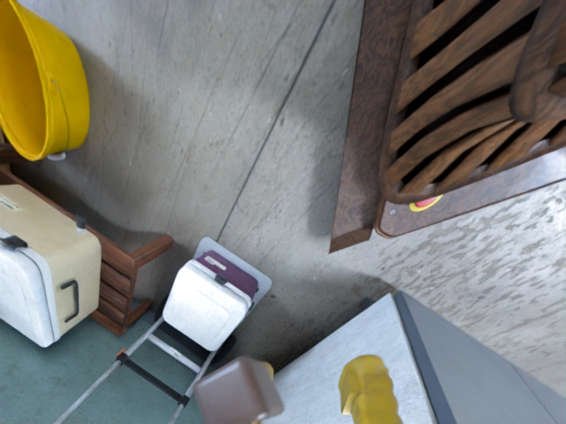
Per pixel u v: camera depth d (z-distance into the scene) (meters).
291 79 0.498
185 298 0.746
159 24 0.534
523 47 0.166
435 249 0.564
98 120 0.722
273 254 0.739
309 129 0.532
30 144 0.740
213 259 0.767
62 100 0.603
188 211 0.774
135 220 0.887
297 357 0.949
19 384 0.760
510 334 0.601
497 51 0.207
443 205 0.420
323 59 0.463
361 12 0.414
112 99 0.670
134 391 0.894
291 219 0.658
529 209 0.466
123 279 0.755
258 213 0.686
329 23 0.435
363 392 0.127
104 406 0.820
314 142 0.542
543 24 0.142
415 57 0.332
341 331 0.698
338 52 0.450
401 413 0.371
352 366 0.142
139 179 0.781
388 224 0.469
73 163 0.853
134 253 0.712
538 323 0.564
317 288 0.744
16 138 0.716
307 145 0.550
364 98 0.414
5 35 0.596
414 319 0.488
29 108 0.727
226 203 0.707
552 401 0.519
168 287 1.024
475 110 0.230
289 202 0.635
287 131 0.550
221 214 0.734
